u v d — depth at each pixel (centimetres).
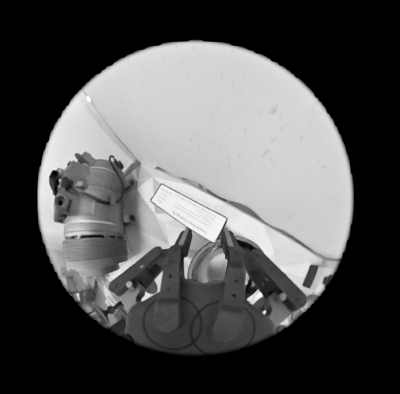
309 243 7.7
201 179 18.1
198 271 11.7
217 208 17.6
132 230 18.5
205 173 14.8
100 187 10.0
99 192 9.6
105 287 10.5
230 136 6.1
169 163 18.1
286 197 7.3
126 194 24.1
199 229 8.3
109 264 6.2
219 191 16.6
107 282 11.6
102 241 7.0
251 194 12.3
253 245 10.8
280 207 9.0
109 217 10.0
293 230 10.1
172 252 6.4
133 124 10.7
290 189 6.3
